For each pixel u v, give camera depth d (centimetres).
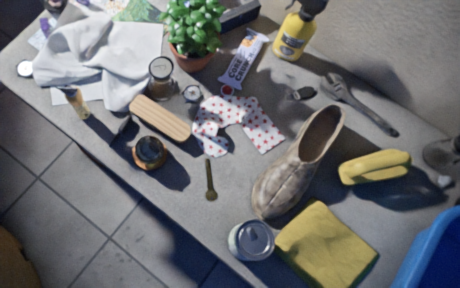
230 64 95.0
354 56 92.6
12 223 162.5
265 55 97.6
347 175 85.3
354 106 93.4
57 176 168.4
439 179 89.1
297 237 83.2
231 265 83.3
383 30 81.7
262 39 97.5
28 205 164.7
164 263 159.6
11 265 135.5
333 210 87.2
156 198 86.8
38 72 92.6
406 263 81.3
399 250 85.2
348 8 83.0
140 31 97.8
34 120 175.2
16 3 191.6
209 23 79.2
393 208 87.7
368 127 92.9
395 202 88.1
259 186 85.4
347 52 93.1
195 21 76.9
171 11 75.5
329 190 88.4
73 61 94.8
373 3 78.3
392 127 92.2
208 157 89.8
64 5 93.2
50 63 91.7
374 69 91.8
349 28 87.0
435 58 79.1
